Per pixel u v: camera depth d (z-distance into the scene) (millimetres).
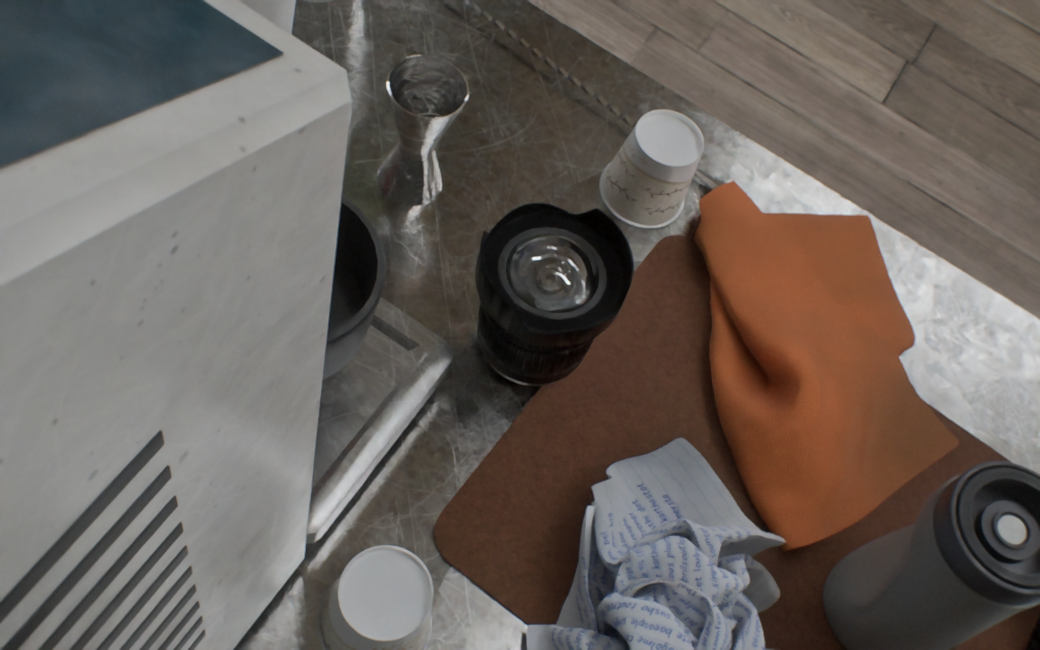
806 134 1852
